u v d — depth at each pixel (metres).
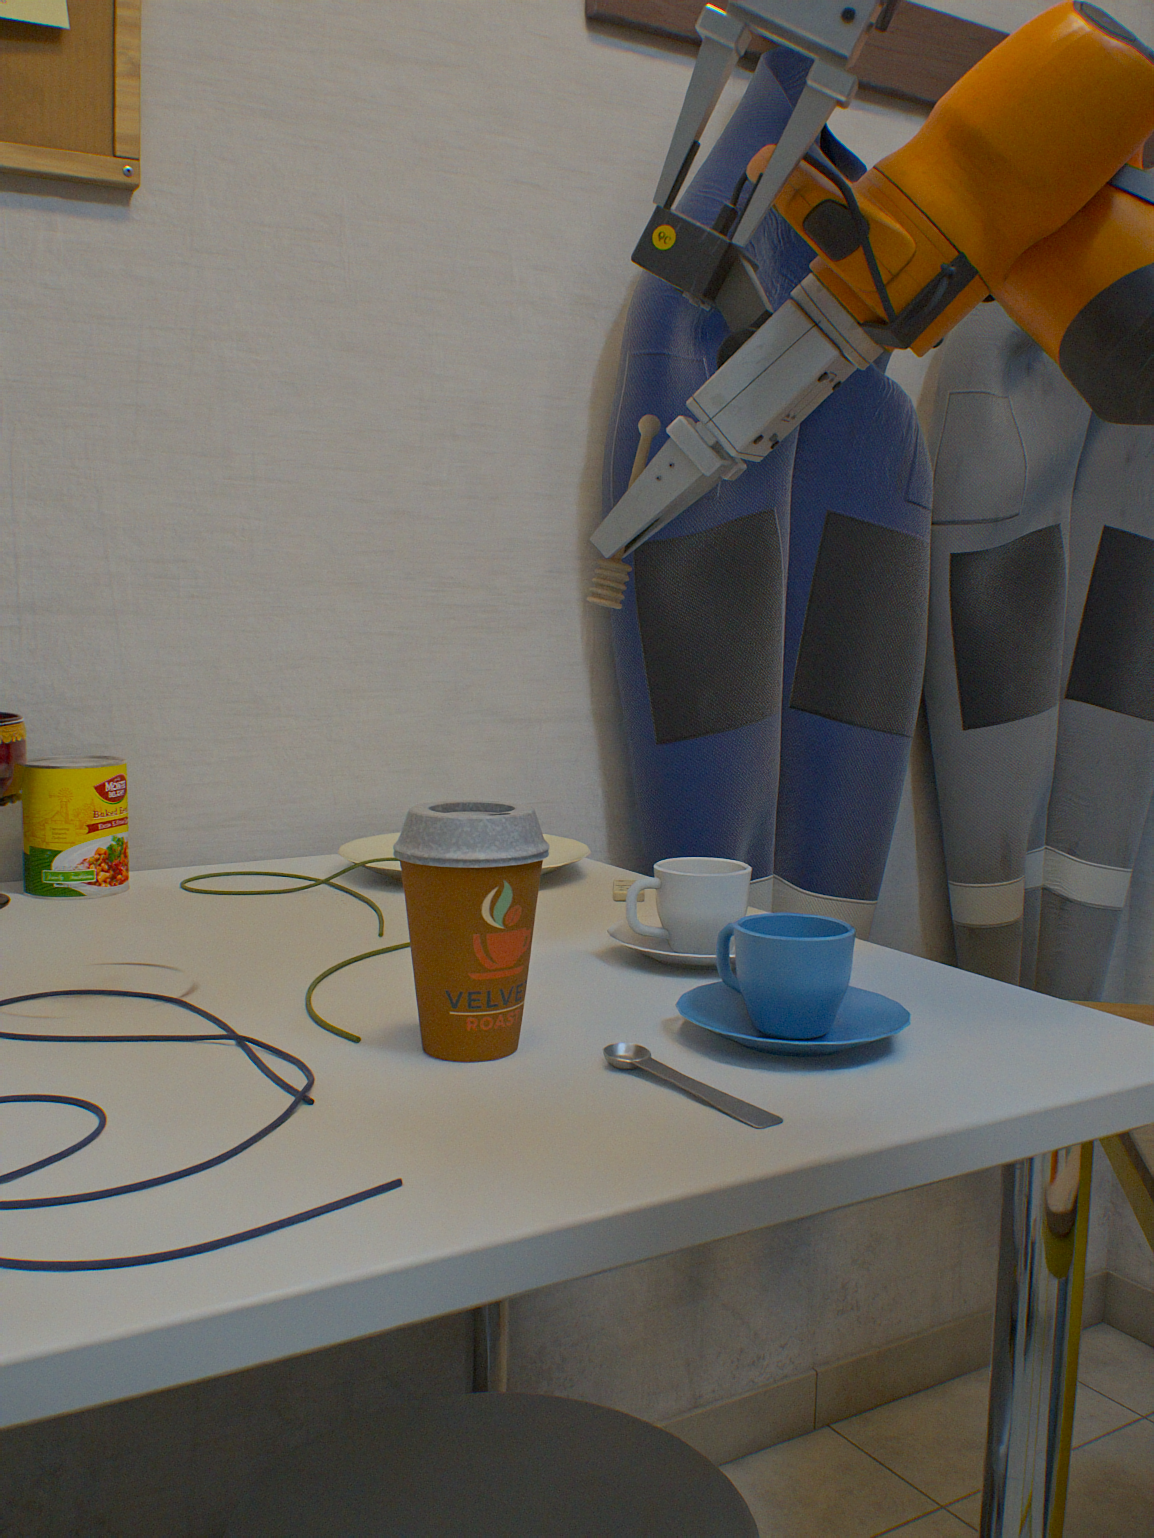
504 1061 0.699
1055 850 1.653
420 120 1.243
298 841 1.259
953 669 1.540
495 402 1.310
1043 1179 0.741
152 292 1.144
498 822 0.678
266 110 1.173
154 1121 0.616
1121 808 1.646
